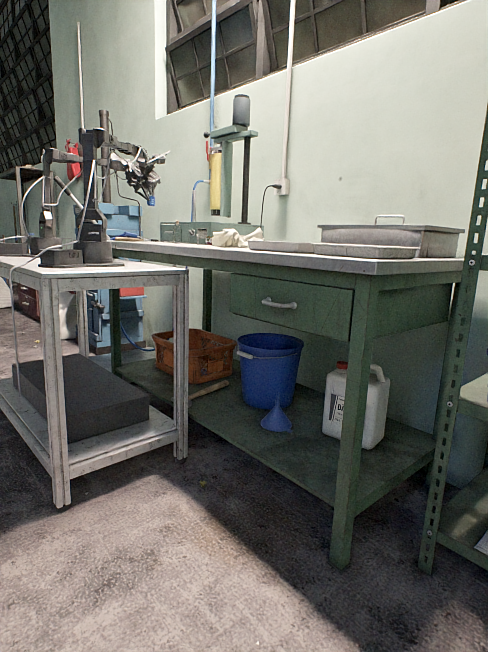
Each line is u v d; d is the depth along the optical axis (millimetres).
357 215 1648
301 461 1250
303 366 1962
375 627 917
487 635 909
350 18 6299
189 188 2509
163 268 1388
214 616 928
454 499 1166
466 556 990
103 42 3155
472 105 1292
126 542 1140
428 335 1483
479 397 977
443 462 1004
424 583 1042
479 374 1366
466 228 1346
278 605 963
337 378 1358
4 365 2577
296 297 1078
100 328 2836
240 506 1313
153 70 2665
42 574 1023
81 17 3404
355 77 1586
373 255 930
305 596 990
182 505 1306
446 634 908
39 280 1107
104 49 3155
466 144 1318
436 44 1352
